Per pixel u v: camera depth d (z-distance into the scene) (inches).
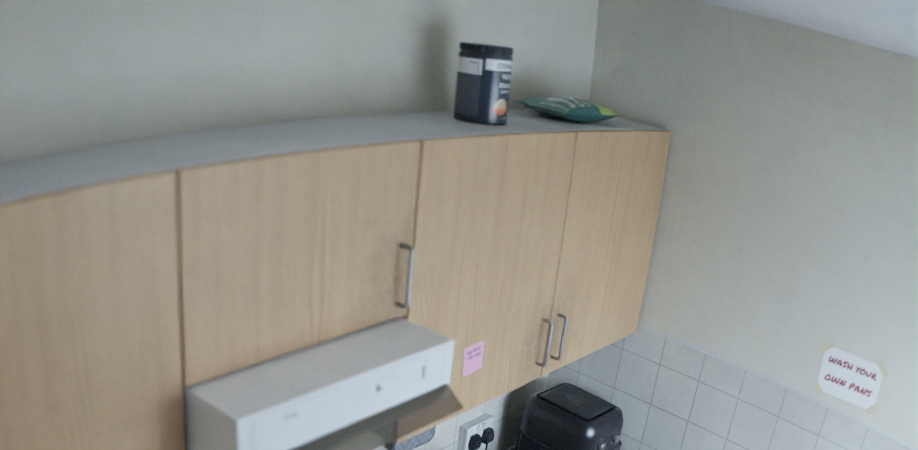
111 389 49.44
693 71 84.31
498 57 68.02
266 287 55.26
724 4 73.49
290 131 60.15
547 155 72.69
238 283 53.34
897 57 64.39
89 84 51.41
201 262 50.42
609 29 90.00
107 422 50.22
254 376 56.42
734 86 81.22
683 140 89.10
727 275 91.42
